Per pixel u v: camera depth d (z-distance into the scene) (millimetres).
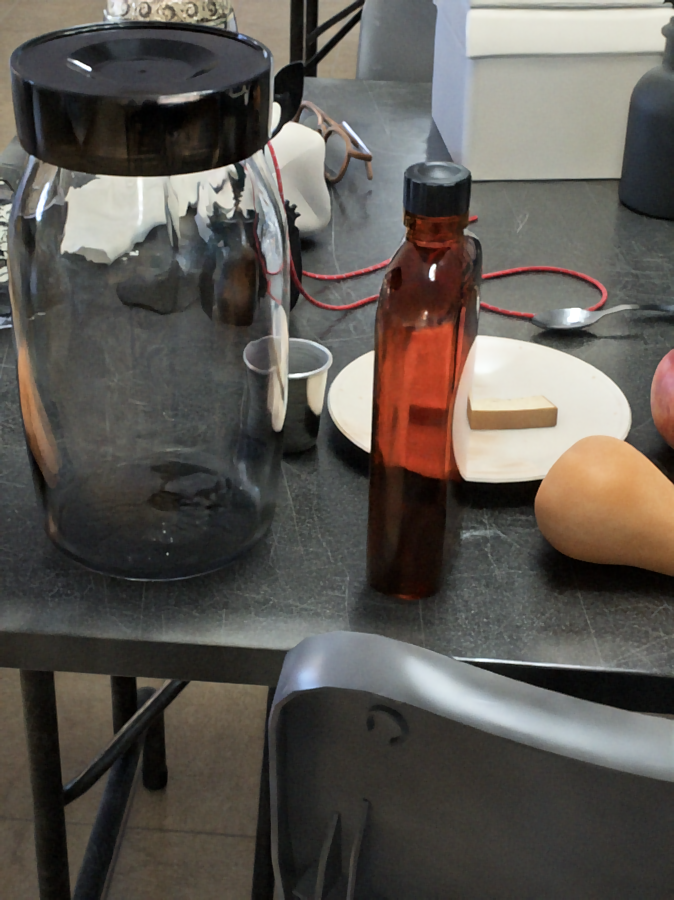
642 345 1097
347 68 4057
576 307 1146
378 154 1400
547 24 1299
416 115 1490
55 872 1299
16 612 821
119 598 833
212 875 1690
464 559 872
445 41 1401
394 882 787
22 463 945
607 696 800
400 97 1533
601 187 1346
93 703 1923
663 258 1223
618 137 1345
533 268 1196
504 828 719
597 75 1316
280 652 802
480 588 849
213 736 1877
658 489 837
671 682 793
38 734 1228
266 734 1546
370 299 1143
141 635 807
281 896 799
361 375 1017
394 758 717
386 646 660
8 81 3904
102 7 4474
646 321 1129
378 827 761
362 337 1097
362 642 664
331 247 1226
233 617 822
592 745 629
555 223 1277
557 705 642
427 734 693
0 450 957
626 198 1304
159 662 811
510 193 1330
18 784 1800
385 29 1633
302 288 1086
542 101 1323
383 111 1497
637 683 795
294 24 2856
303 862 818
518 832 717
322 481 936
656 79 1258
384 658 655
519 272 1195
